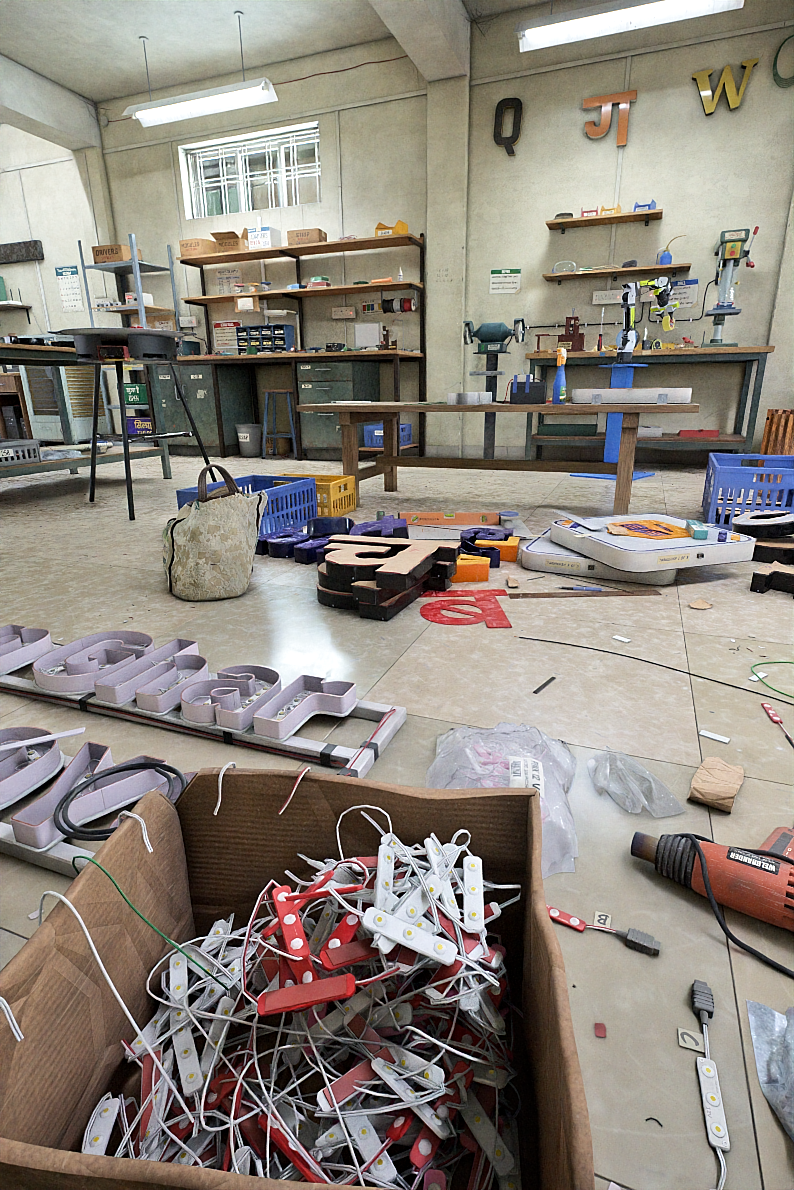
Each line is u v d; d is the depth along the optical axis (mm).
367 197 4930
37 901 719
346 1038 468
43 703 1176
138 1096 515
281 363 5587
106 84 5182
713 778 927
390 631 1507
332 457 5132
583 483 3790
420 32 3841
